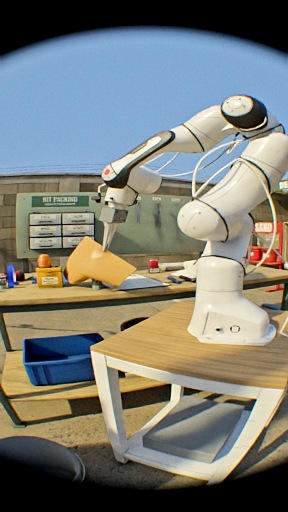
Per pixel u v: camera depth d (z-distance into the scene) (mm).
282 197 5139
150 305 3056
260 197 494
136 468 569
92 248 900
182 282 1033
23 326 2190
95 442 740
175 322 694
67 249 1323
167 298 953
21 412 899
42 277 910
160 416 827
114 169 643
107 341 560
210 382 396
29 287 920
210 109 510
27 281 1043
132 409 1031
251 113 398
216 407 770
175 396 947
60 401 1061
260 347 491
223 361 444
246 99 389
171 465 504
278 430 727
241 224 545
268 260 3629
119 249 1426
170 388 1242
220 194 498
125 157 634
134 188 706
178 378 428
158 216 1452
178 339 571
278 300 3034
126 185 679
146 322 698
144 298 919
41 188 3408
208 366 428
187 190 4248
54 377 940
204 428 639
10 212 3292
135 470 555
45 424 833
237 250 576
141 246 1470
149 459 547
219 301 559
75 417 927
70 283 1017
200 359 460
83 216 1198
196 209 488
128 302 899
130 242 1443
